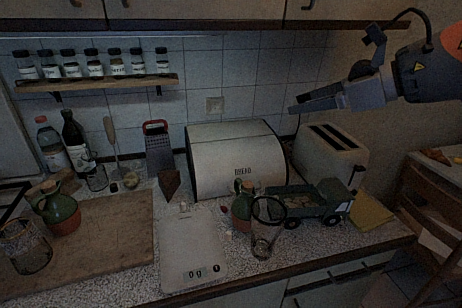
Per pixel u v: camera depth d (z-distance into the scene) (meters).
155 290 0.547
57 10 0.435
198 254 0.608
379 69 0.378
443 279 1.012
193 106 0.949
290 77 0.993
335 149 0.751
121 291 0.543
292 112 0.474
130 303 0.522
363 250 0.647
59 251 0.605
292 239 0.672
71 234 0.649
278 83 0.993
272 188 0.731
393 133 1.346
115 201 0.758
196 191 0.767
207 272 0.568
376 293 1.361
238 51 0.881
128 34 0.534
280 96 1.028
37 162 0.905
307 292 0.741
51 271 0.561
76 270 0.564
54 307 0.513
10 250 0.491
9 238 0.478
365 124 1.251
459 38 0.304
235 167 0.800
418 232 1.209
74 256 0.594
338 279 0.749
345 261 0.645
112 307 0.515
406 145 1.434
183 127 0.986
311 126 0.890
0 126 0.758
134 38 0.773
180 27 0.500
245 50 0.885
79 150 0.809
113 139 0.818
